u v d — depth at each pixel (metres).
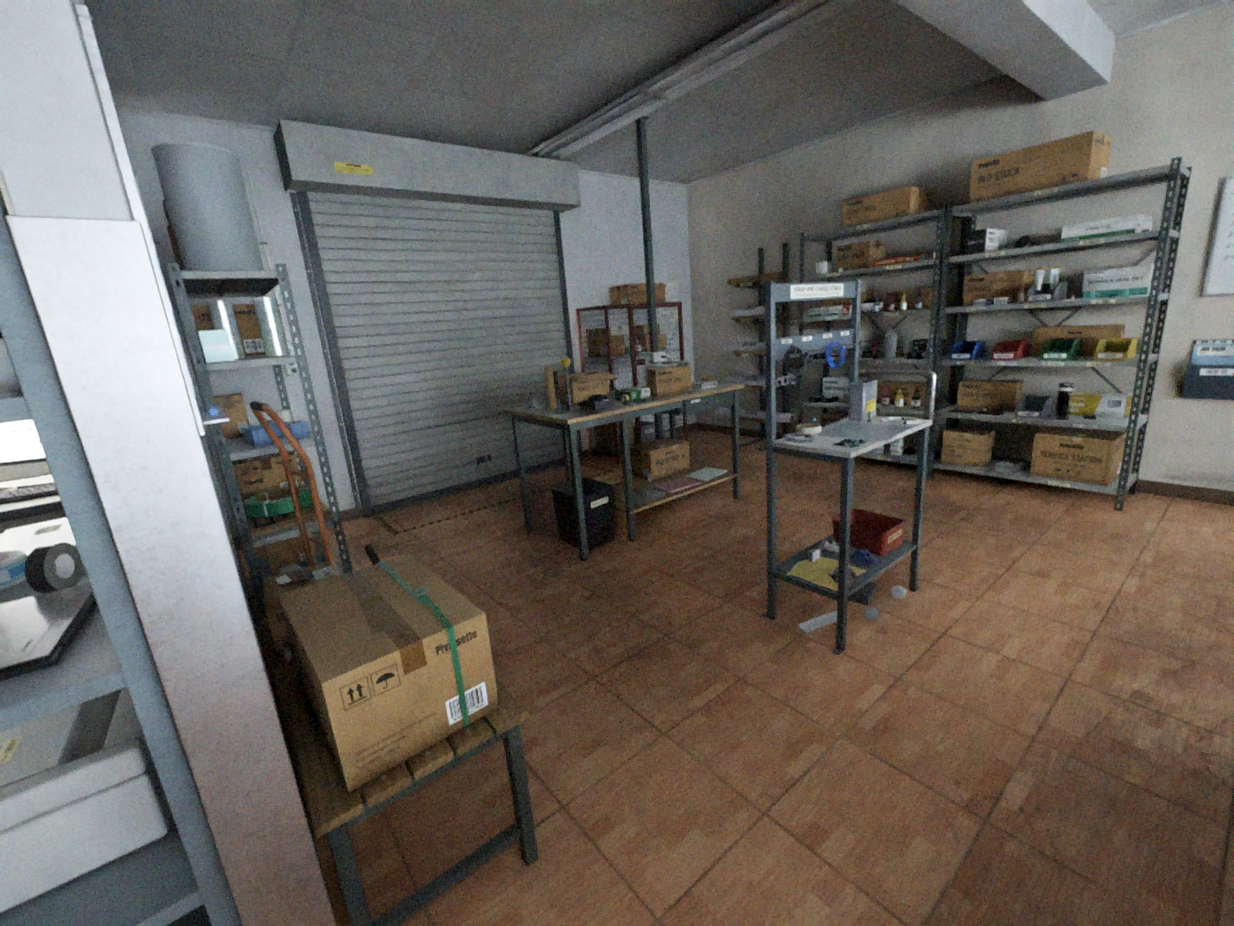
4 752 0.889
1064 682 1.848
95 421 0.659
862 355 4.363
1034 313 3.701
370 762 1.082
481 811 1.524
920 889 1.234
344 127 3.571
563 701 1.946
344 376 3.910
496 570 3.062
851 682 1.929
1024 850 1.302
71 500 0.676
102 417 0.662
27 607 0.895
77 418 0.649
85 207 0.633
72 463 0.671
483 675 1.227
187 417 0.714
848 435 2.150
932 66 3.334
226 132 3.347
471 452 4.640
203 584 0.752
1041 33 2.506
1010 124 3.585
